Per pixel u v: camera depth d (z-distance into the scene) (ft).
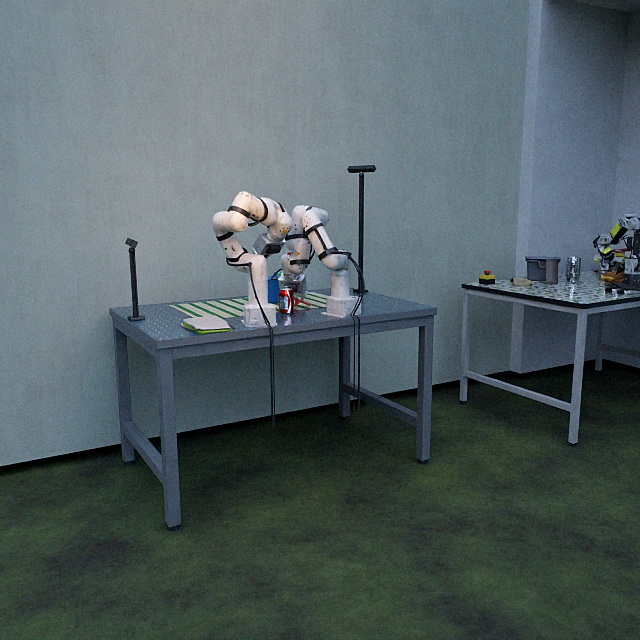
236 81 10.624
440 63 12.549
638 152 14.565
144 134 10.049
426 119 12.611
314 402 12.447
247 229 11.161
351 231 12.202
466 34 12.735
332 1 11.219
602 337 15.213
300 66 11.132
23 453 9.970
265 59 10.803
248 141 10.900
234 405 11.613
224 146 10.711
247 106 10.788
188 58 10.182
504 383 12.176
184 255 10.691
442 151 12.933
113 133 9.823
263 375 11.800
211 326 8.240
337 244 12.100
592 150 14.587
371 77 11.852
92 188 9.809
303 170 11.495
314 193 11.681
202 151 10.543
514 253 14.389
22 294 9.580
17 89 9.098
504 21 13.145
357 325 9.198
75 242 9.821
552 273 12.754
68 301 9.916
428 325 9.859
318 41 11.217
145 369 10.694
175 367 10.944
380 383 13.157
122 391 10.074
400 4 11.891
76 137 9.579
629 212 14.909
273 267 11.529
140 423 10.809
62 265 9.785
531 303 11.374
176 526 8.313
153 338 7.848
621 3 13.682
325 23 11.224
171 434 8.063
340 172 11.871
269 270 11.500
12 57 9.002
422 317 9.773
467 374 12.967
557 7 13.349
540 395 11.450
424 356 9.932
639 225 11.248
